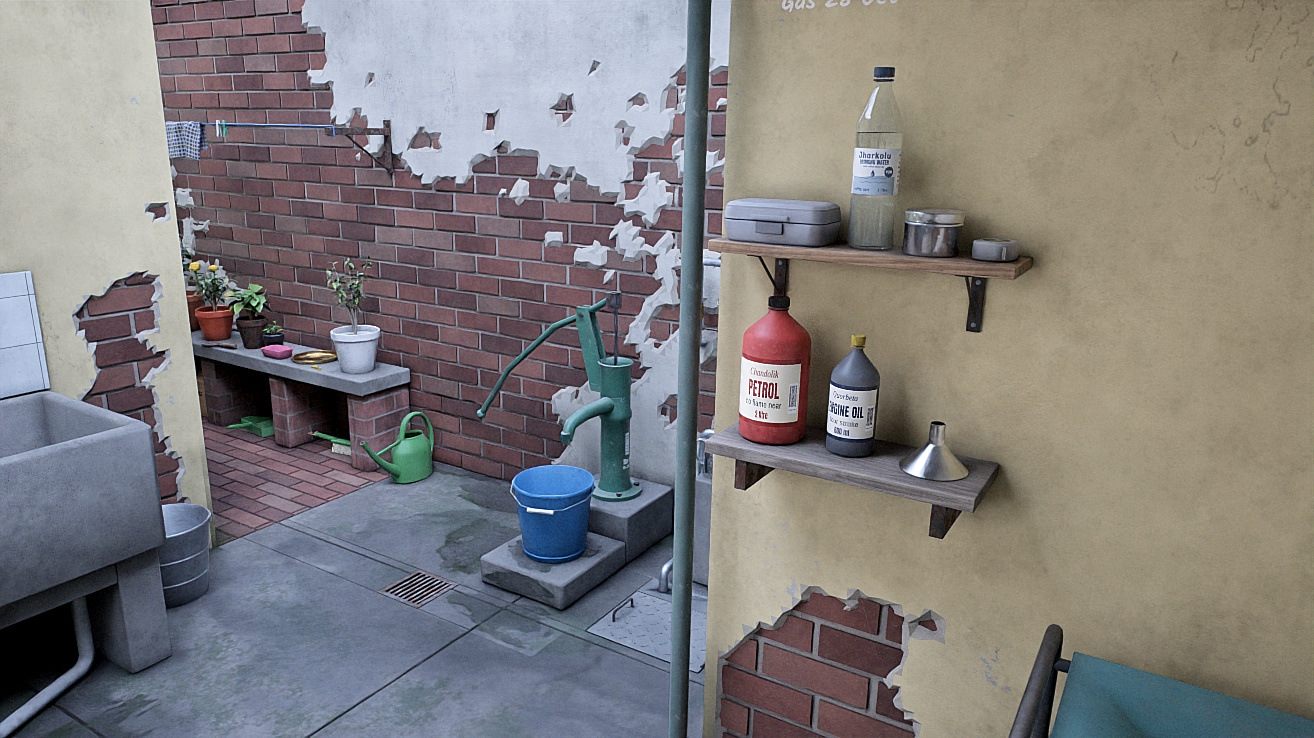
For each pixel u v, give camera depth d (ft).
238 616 9.475
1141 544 4.705
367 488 12.882
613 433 10.893
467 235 12.573
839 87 5.032
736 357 5.767
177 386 10.271
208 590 9.990
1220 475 4.438
